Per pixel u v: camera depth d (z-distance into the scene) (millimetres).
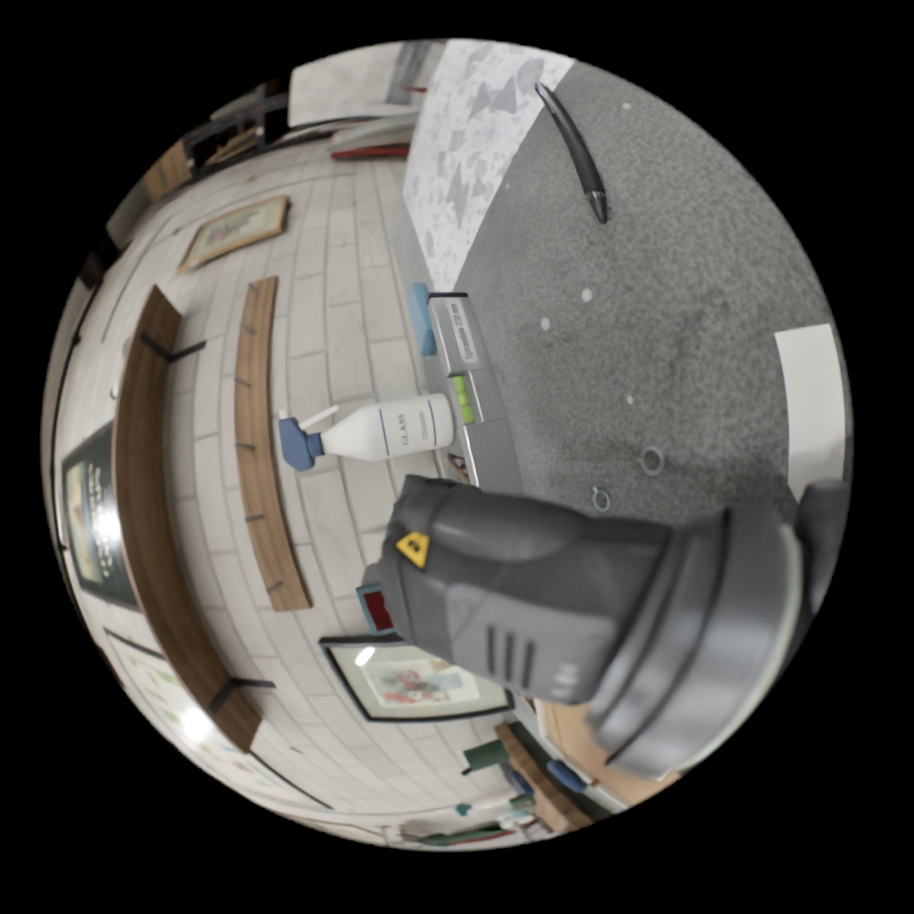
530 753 239
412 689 330
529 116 57
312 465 318
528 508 57
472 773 307
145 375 251
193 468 340
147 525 223
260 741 190
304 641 341
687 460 75
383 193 590
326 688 323
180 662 141
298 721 268
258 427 384
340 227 519
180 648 166
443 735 345
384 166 642
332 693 322
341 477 424
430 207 253
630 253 71
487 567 54
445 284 278
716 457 60
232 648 282
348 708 319
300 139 547
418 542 67
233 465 371
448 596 54
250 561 348
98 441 206
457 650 54
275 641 322
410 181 294
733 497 52
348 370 460
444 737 343
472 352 221
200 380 368
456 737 349
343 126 570
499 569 52
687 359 66
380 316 496
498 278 176
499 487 209
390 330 496
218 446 366
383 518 430
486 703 321
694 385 66
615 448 115
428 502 69
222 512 348
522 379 185
